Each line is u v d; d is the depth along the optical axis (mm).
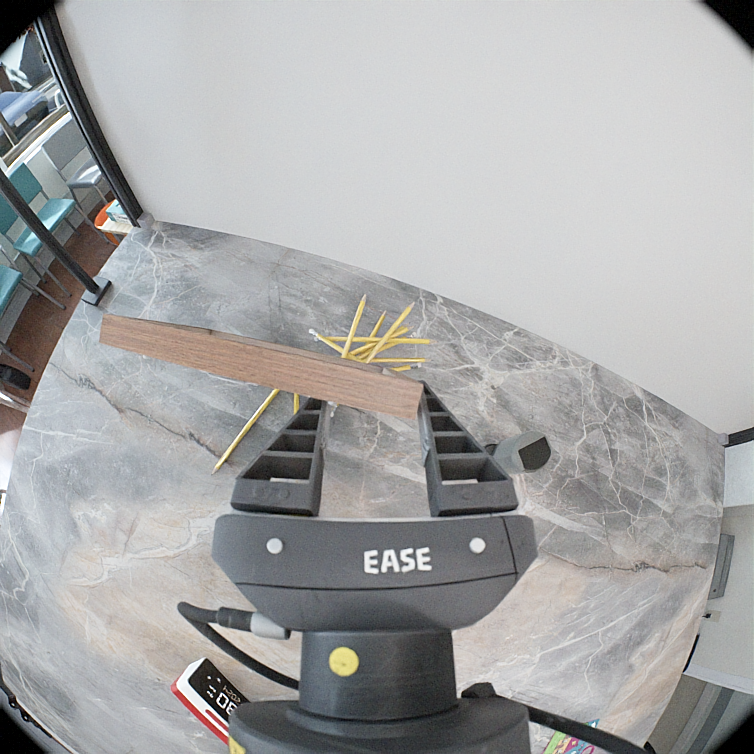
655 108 136
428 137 276
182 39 168
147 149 344
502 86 194
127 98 239
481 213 352
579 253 342
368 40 181
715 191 161
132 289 475
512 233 362
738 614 584
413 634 74
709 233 205
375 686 60
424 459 157
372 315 508
